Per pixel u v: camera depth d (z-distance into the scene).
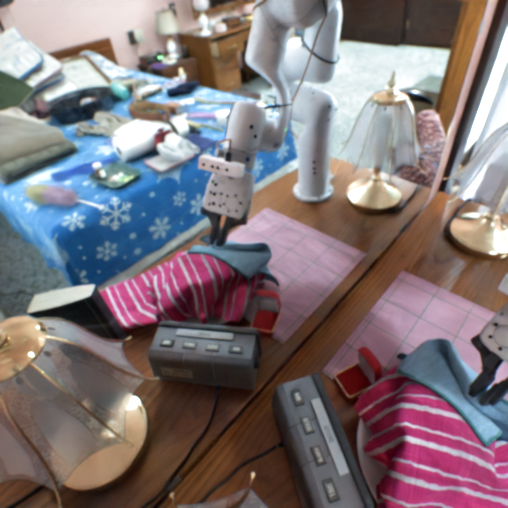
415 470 0.438
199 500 0.533
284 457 0.567
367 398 0.567
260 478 0.548
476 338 0.512
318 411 0.528
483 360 0.498
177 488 0.547
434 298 0.775
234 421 0.680
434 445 0.449
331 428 0.509
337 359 0.686
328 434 0.503
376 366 0.587
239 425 0.610
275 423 0.608
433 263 0.854
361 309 0.771
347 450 0.483
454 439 0.451
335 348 0.706
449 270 0.834
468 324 0.720
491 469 0.437
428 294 0.785
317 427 0.514
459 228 0.891
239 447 0.584
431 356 0.568
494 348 0.480
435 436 0.457
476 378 0.500
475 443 0.449
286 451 0.540
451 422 0.464
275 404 0.577
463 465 0.431
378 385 0.571
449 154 1.078
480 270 0.826
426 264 0.854
